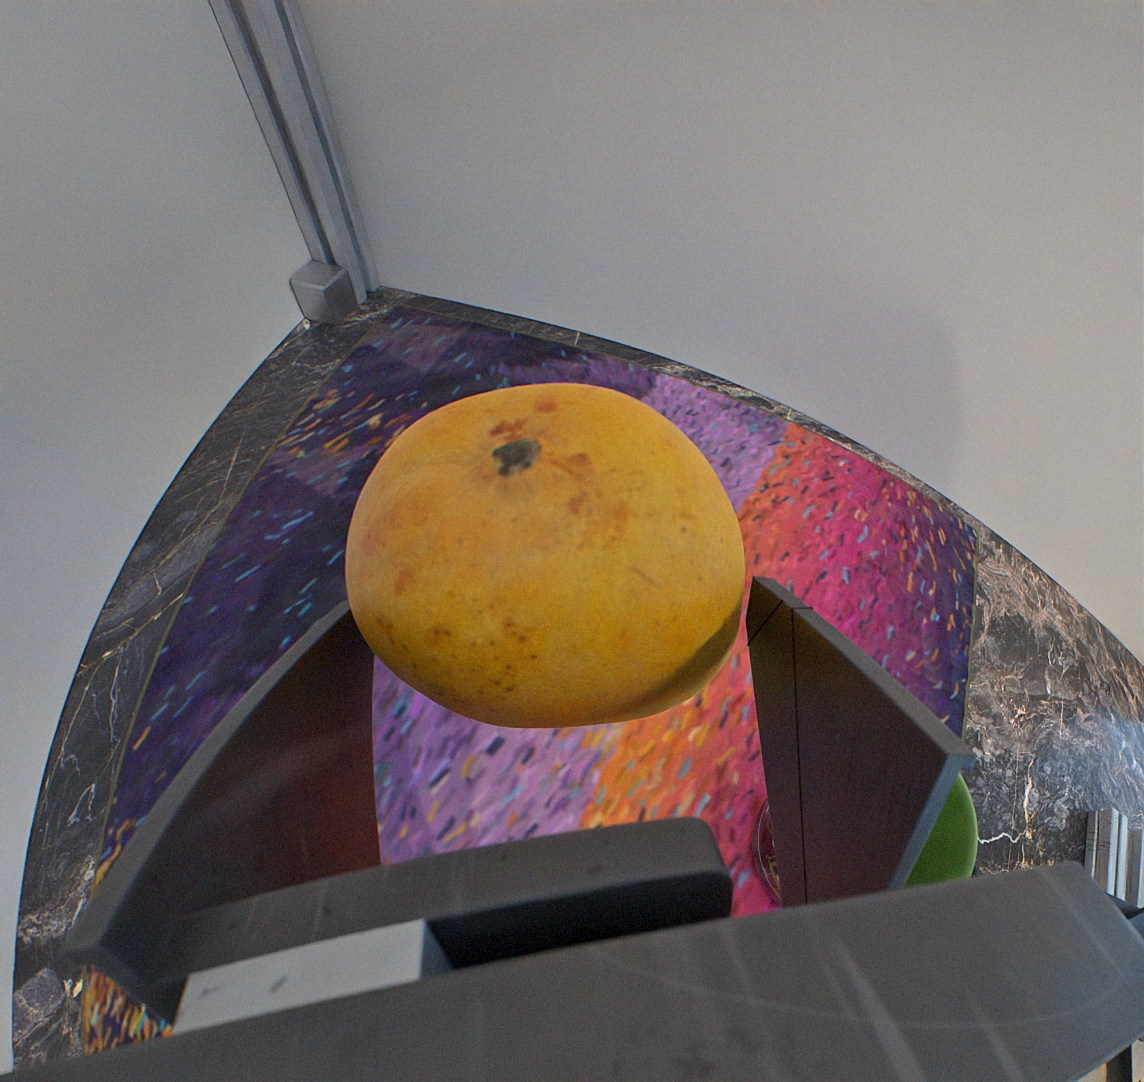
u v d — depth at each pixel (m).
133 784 0.098
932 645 0.334
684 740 0.253
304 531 0.129
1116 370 0.177
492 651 0.052
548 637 0.054
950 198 0.095
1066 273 0.123
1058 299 0.141
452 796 0.196
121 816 0.096
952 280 0.145
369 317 0.105
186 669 0.107
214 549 0.101
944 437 0.278
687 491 0.053
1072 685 0.422
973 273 0.137
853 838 0.070
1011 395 0.224
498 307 0.144
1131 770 0.476
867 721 0.061
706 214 0.109
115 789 0.092
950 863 0.244
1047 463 0.278
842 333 0.196
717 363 0.223
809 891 0.088
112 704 0.085
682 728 0.252
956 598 0.346
